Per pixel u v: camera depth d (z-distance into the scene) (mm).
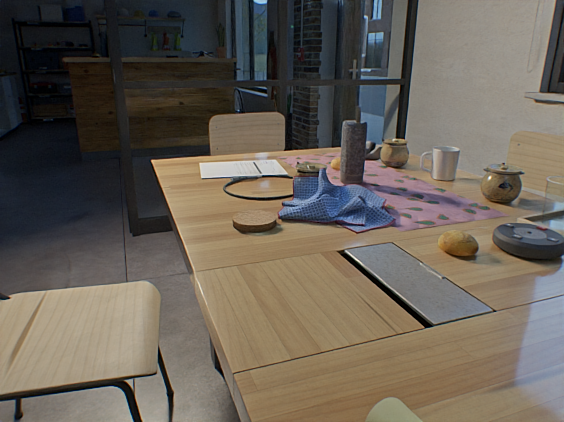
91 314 1153
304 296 694
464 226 990
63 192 3766
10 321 1118
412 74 3171
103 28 7935
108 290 1273
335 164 1477
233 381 523
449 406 473
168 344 1767
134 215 2796
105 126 4897
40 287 2199
